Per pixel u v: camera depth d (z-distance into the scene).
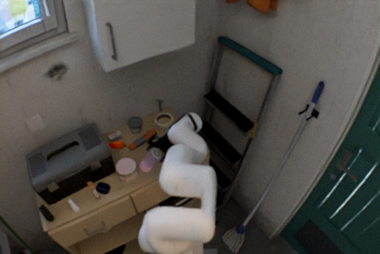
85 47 0.961
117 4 0.717
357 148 0.909
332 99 0.863
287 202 1.363
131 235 1.347
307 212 1.333
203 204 0.564
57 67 0.932
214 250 1.637
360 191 0.947
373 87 0.732
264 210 1.626
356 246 1.028
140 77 1.235
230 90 1.466
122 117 1.320
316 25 0.790
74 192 1.013
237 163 1.384
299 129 1.007
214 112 1.570
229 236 1.601
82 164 0.952
